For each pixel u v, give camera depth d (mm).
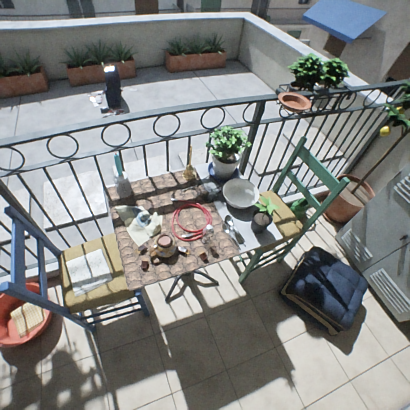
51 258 1646
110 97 2676
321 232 1913
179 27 3218
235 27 3473
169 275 898
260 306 1540
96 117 2669
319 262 1491
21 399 1167
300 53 2629
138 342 1371
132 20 2956
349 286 1402
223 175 1163
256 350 1378
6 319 1380
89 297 1085
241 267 1700
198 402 1207
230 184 1142
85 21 2859
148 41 3227
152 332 1410
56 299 1480
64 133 857
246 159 1381
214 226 1038
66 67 2918
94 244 1252
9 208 864
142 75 3344
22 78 2768
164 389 1234
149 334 1402
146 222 999
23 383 1205
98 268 1168
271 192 1546
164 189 1143
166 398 1210
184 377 1275
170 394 1222
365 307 1557
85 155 986
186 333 1420
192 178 1182
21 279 786
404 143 1562
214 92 3143
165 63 3566
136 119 928
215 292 1584
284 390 1257
